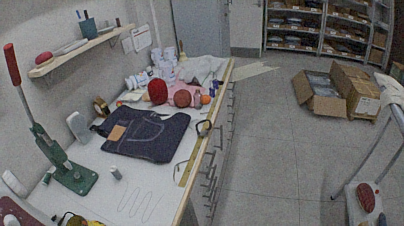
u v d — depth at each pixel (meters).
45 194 0.477
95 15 0.717
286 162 1.347
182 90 0.798
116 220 0.417
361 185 0.749
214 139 0.880
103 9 0.754
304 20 3.081
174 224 0.404
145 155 0.565
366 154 0.693
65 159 0.445
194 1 1.326
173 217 0.419
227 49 1.829
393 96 0.501
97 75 0.807
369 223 0.593
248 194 1.185
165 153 0.564
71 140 0.691
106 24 0.752
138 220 0.417
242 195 1.186
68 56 0.509
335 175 1.144
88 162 0.596
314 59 3.010
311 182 1.155
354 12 2.327
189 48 1.617
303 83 2.001
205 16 1.383
